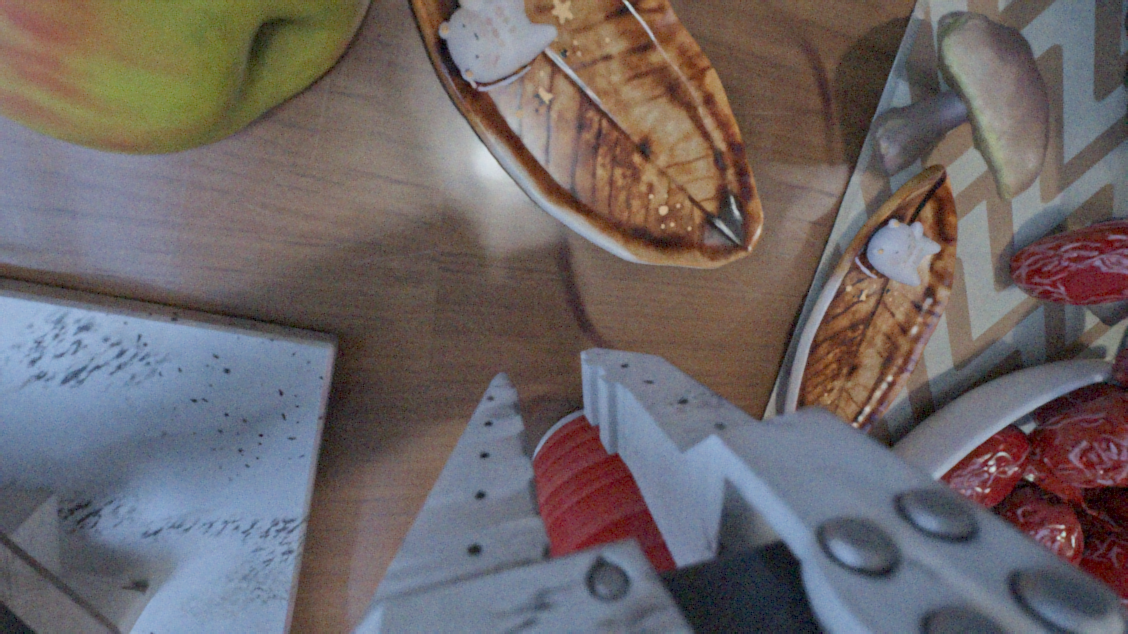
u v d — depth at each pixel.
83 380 0.117
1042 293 0.178
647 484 0.089
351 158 0.121
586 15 0.117
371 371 0.144
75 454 0.123
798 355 0.173
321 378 0.131
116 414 0.122
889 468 0.051
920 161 0.161
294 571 0.155
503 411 0.090
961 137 0.161
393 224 0.129
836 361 0.182
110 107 0.062
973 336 0.201
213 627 0.155
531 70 0.119
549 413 0.166
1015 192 0.122
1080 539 0.183
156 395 0.123
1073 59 0.160
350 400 0.146
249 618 0.157
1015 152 0.112
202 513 0.138
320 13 0.077
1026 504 0.190
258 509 0.142
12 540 0.113
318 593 0.172
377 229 0.129
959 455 0.177
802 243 0.164
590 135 0.129
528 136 0.125
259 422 0.132
